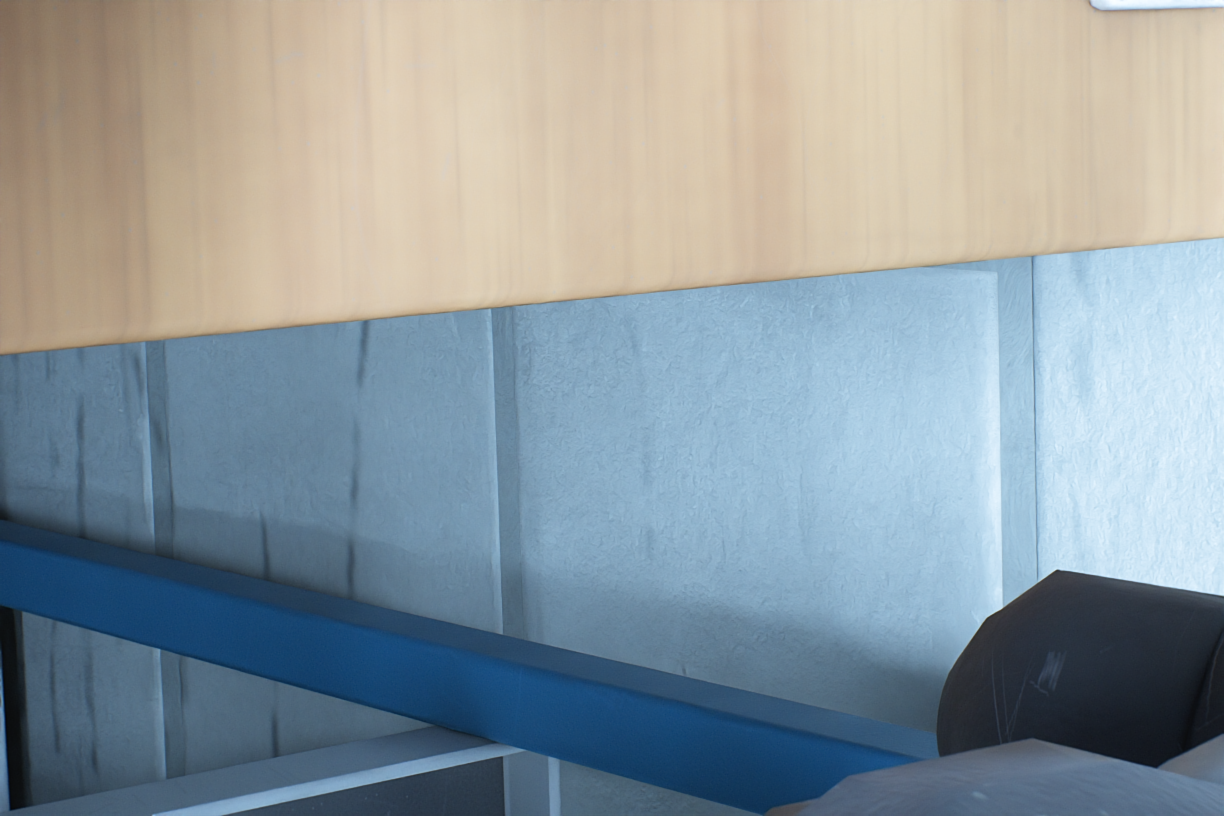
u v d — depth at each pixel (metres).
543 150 0.427
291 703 1.082
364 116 0.407
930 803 0.102
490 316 0.965
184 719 1.143
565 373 0.933
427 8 0.413
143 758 1.169
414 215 0.414
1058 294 0.770
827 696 0.854
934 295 0.804
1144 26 0.505
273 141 0.399
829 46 0.460
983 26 0.481
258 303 0.399
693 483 0.891
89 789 1.206
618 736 0.807
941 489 0.810
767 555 0.868
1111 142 0.502
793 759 0.752
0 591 1.081
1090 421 0.766
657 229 0.442
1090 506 0.769
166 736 1.157
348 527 1.041
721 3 0.446
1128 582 0.217
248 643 0.951
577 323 0.926
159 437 1.138
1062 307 0.769
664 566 0.905
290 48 0.399
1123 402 0.756
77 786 1.214
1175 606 0.212
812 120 0.459
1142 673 0.208
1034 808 0.101
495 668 0.848
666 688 0.803
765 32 0.452
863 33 0.464
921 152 0.474
